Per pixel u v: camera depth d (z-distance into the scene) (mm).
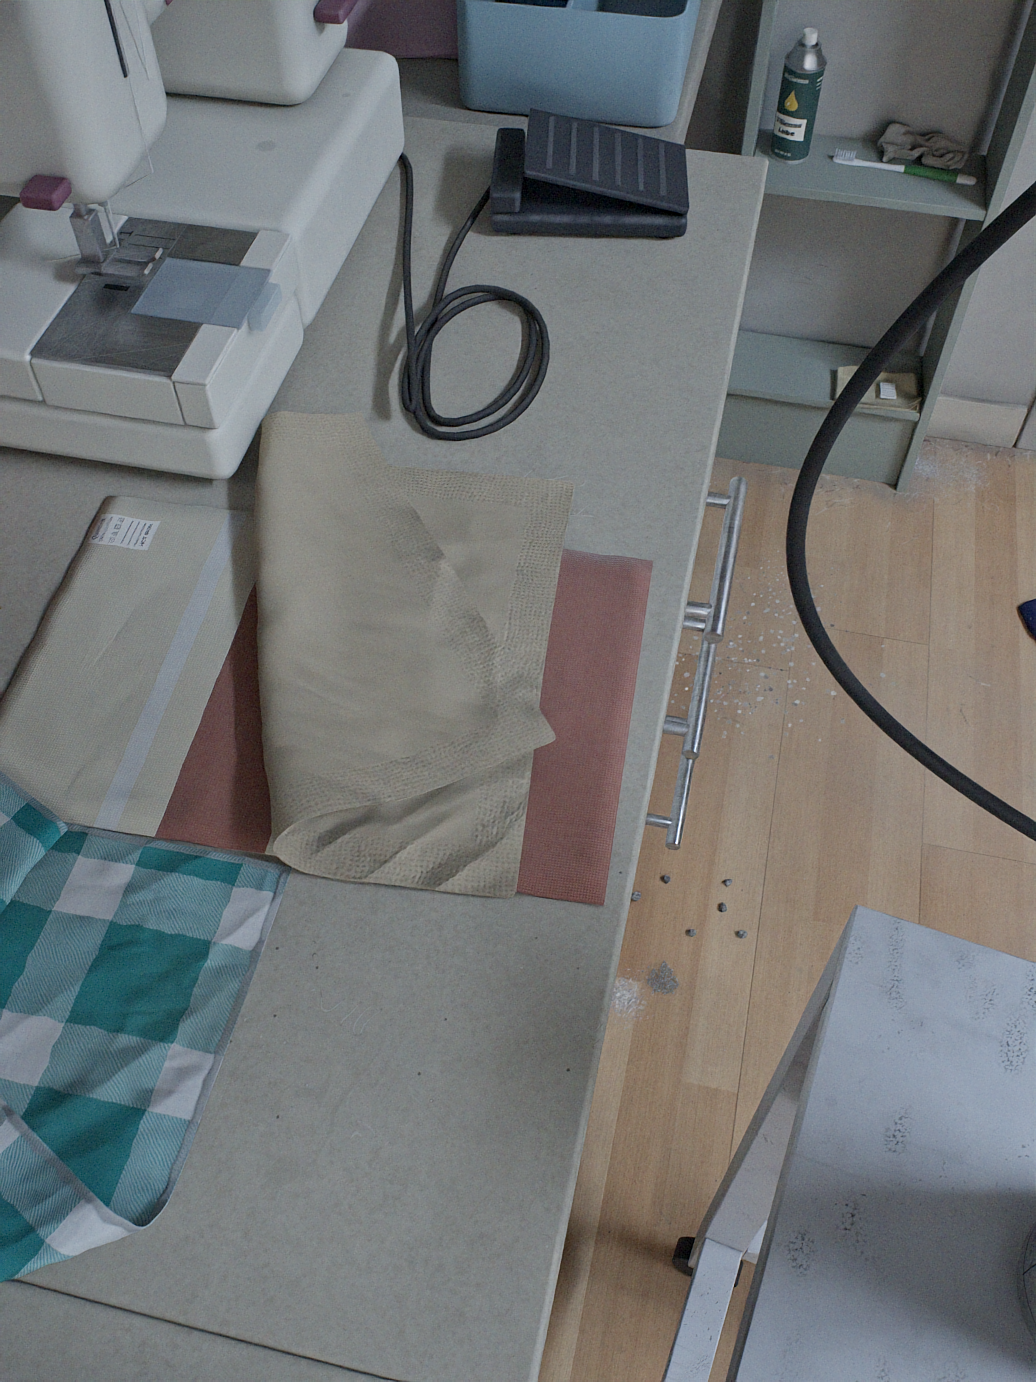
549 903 526
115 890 529
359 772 550
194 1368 420
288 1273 439
